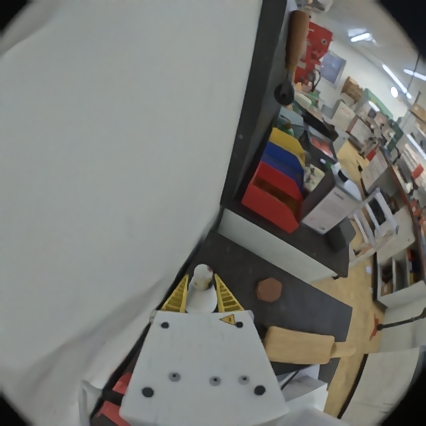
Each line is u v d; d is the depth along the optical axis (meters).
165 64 0.052
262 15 0.077
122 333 0.150
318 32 0.549
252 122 0.207
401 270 0.698
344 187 0.235
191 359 0.063
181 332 0.085
